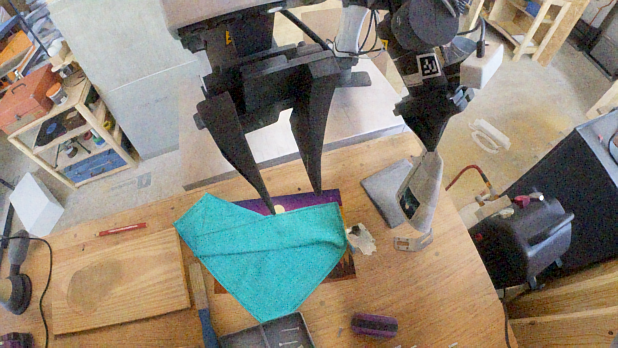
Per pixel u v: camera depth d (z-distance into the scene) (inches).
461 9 75.25
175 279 19.36
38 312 17.19
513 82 86.73
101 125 51.97
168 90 56.78
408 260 20.79
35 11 112.42
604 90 91.27
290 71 6.11
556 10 76.11
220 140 6.42
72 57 41.46
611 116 27.17
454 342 17.17
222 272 20.41
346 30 23.01
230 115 5.83
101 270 19.32
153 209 23.28
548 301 28.04
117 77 49.52
